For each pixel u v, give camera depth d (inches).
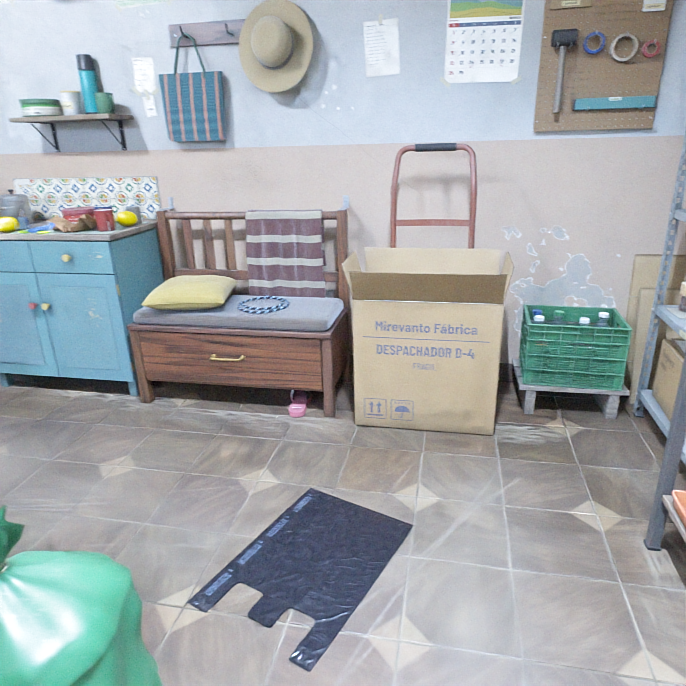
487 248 97.71
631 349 95.83
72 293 97.17
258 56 88.29
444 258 89.86
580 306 98.05
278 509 70.98
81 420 95.68
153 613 55.73
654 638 51.38
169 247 105.24
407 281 78.26
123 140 104.10
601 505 69.95
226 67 95.69
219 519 69.39
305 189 100.55
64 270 95.93
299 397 99.93
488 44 86.31
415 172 95.56
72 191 109.88
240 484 76.42
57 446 87.53
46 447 87.33
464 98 89.84
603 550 62.40
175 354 95.88
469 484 74.95
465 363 83.20
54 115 100.19
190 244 104.58
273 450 84.63
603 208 91.52
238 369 94.35
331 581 58.81
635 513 68.31
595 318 96.26
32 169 110.34
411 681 47.98
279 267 101.92
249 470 79.62
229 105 97.91
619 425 88.95
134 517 70.25
